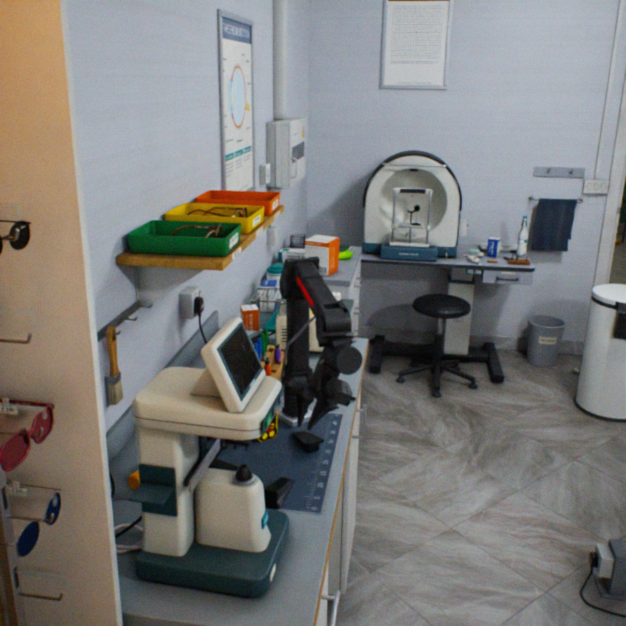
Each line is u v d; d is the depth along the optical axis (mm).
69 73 869
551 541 2731
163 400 1168
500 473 3201
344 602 2399
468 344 4406
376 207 4083
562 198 4318
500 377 4130
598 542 2728
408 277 4640
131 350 1763
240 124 2697
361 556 2632
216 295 2526
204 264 1598
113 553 1100
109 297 1612
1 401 1014
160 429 1164
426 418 3712
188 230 1805
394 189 3963
